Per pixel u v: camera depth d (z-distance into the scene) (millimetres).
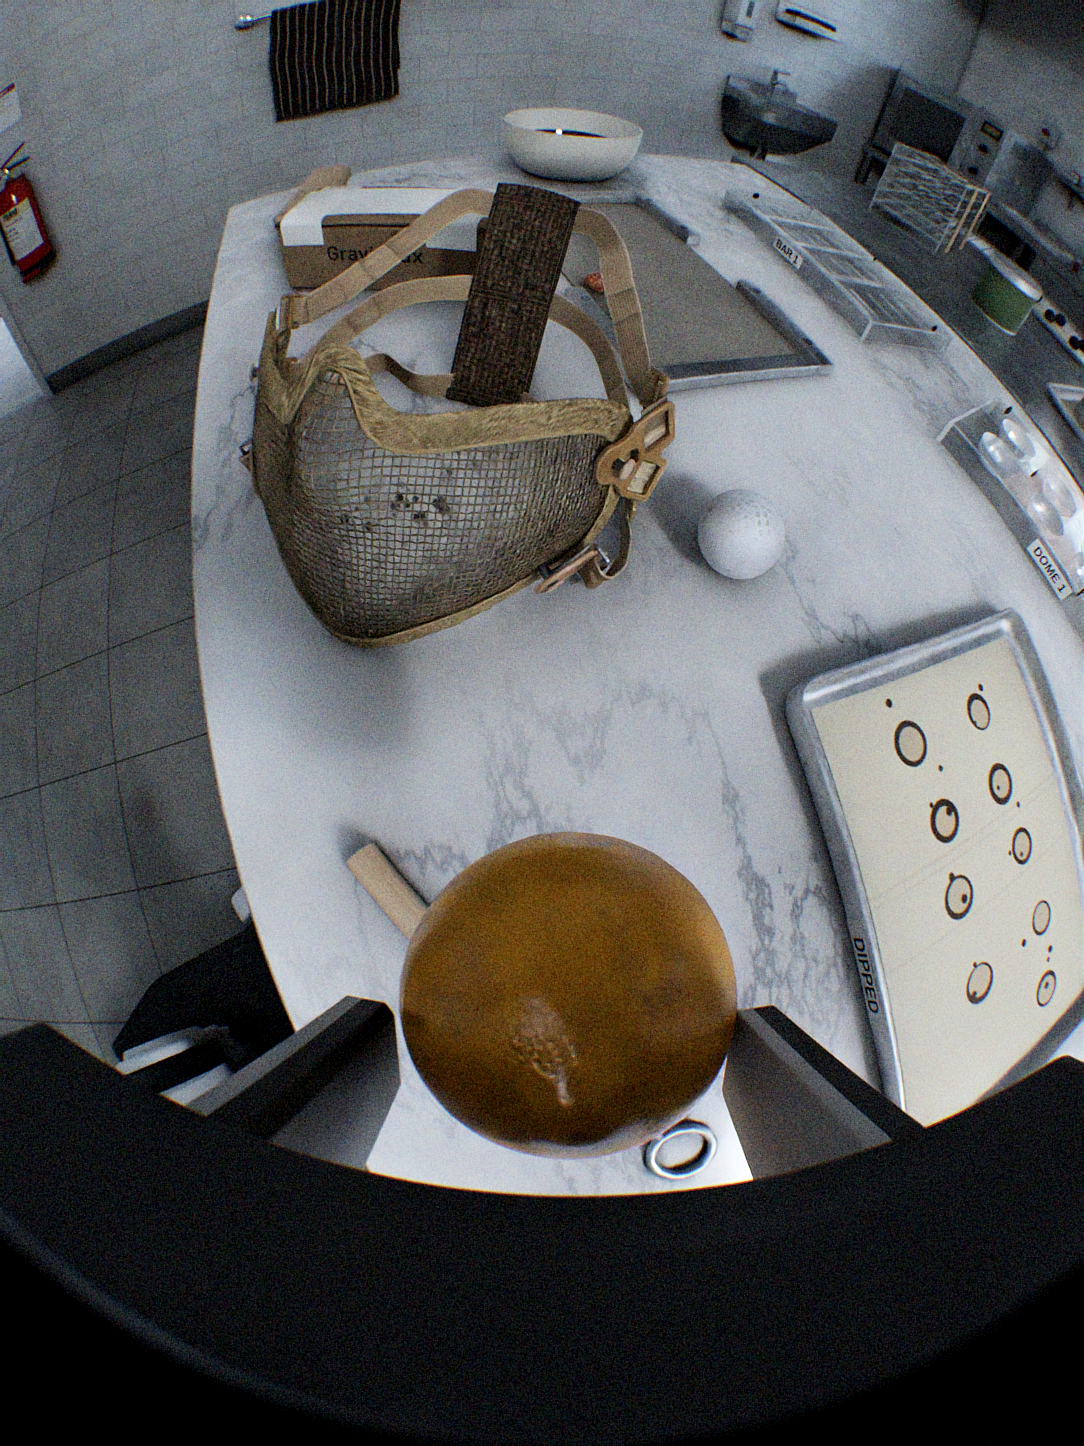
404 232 241
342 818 203
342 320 255
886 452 339
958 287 563
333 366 147
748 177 607
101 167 894
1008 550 317
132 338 1541
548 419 181
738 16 1100
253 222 426
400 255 244
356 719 222
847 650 262
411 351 328
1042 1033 157
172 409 1461
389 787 211
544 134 423
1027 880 204
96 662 1068
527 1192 134
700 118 1633
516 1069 52
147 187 1077
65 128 666
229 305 349
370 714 224
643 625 256
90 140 777
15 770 892
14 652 1028
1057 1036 150
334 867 193
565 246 255
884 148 1853
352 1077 54
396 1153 137
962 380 418
